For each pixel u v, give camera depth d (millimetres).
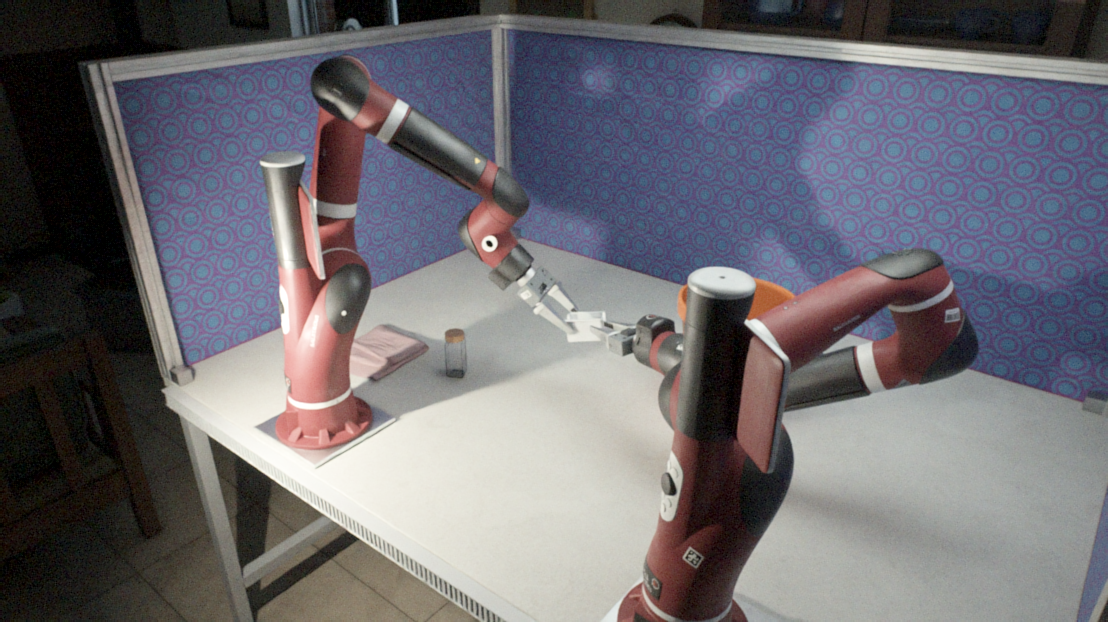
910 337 1269
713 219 2257
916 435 1695
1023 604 1272
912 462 1610
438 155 1509
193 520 2796
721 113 2122
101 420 2614
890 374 1311
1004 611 1259
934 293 1215
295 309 1551
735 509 1034
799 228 2099
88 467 2593
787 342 1203
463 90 2457
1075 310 1751
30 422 2376
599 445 1666
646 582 1148
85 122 5046
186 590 2500
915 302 1224
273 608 2433
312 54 1998
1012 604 1272
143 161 1740
